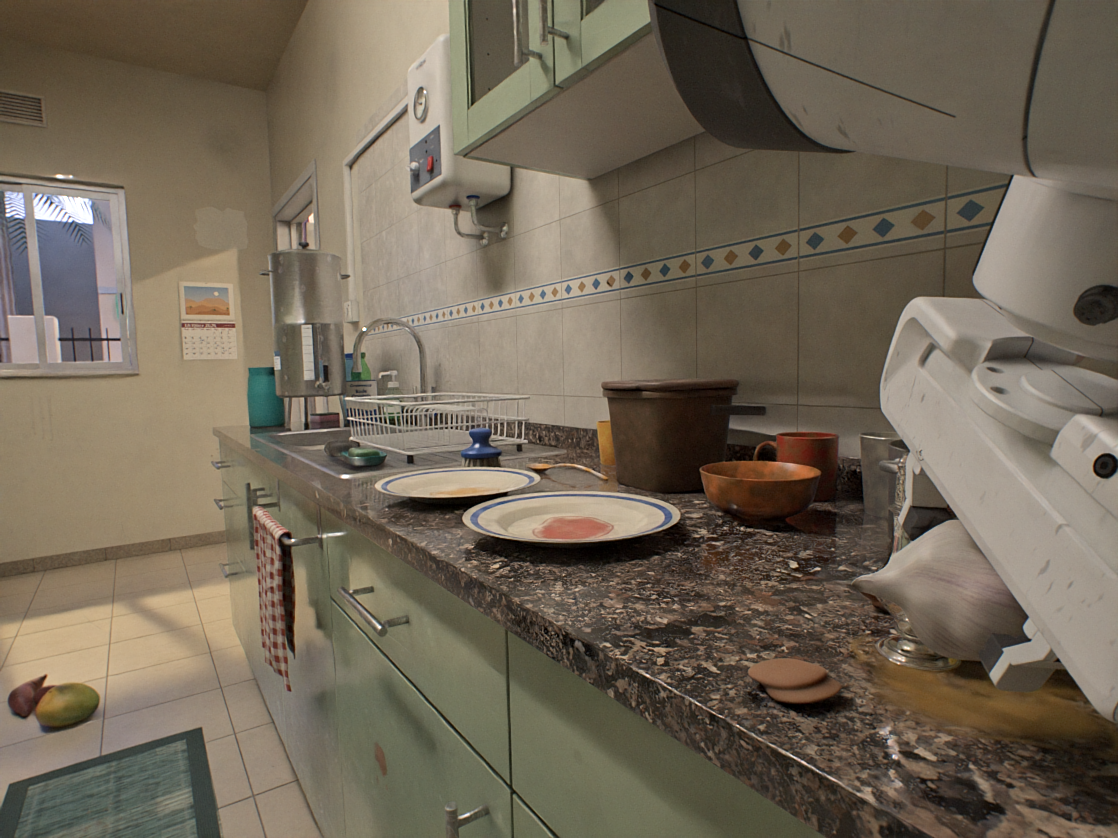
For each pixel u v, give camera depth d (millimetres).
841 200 843
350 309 2613
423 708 724
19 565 3381
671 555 595
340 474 1099
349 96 2558
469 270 1761
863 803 256
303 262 1934
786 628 422
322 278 1968
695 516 746
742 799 333
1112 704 183
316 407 4030
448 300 1887
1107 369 623
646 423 881
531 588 515
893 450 590
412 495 832
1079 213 178
